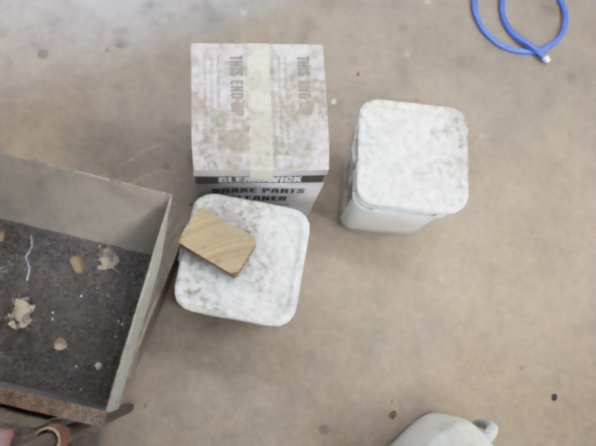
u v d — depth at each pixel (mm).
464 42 1781
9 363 935
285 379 1490
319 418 1473
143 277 990
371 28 1765
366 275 1575
